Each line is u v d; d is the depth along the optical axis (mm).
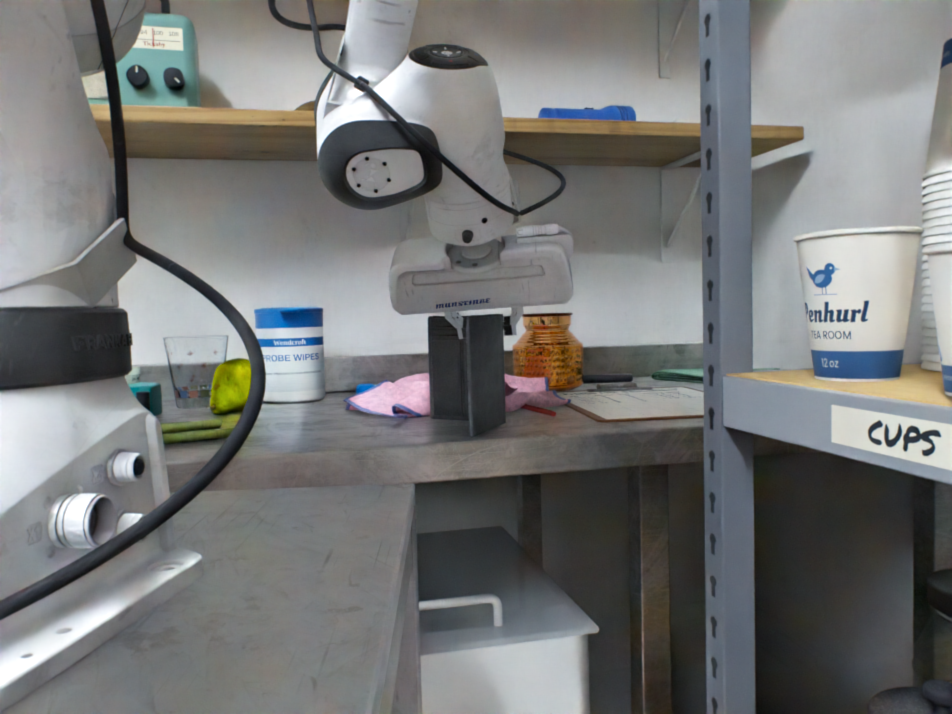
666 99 1437
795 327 1331
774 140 1232
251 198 1277
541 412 962
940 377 589
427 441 783
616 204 1425
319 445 777
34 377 341
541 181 1389
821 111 1243
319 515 517
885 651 1153
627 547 1465
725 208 665
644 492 859
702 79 682
